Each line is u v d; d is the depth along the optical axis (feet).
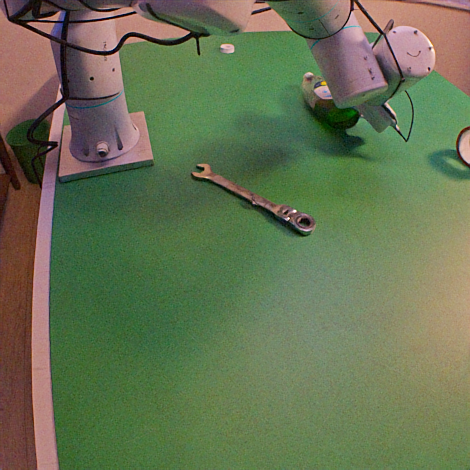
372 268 1.914
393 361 1.558
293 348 1.611
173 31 5.695
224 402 1.442
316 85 2.883
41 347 1.568
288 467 1.260
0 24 4.660
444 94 3.454
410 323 1.689
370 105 2.434
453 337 1.627
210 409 1.420
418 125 2.945
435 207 2.251
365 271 1.900
